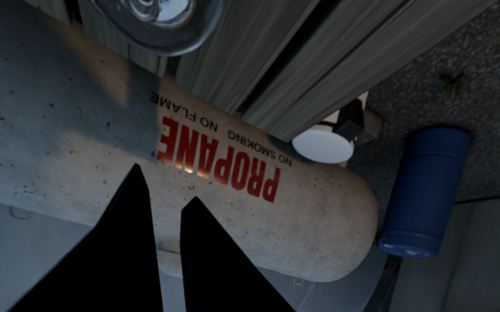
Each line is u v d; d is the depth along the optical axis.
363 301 4.721
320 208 1.474
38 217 2.605
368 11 0.229
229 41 0.290
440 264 2.465
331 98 0.337
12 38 0.881
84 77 0.965
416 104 1.399
